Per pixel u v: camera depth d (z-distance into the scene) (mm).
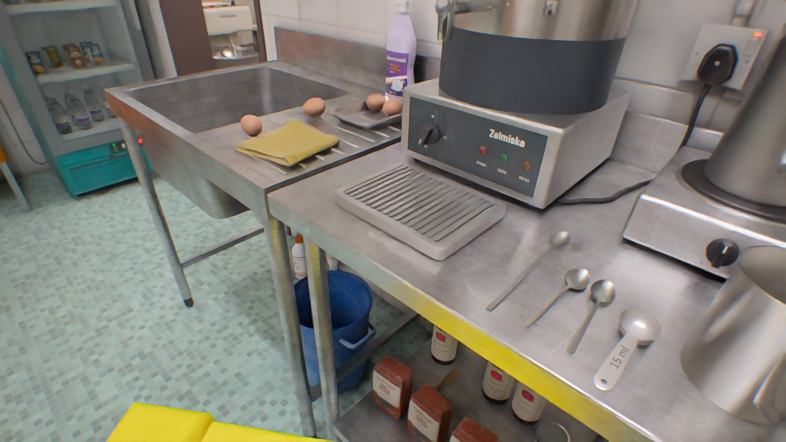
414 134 743
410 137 753
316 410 1268
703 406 365
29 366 1366
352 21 1188
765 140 484
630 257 551
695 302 480
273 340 1494
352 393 1321
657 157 766
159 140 964
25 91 1889
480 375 1154
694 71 661
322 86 1259
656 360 408
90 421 1213
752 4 592
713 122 699
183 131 897
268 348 1463
